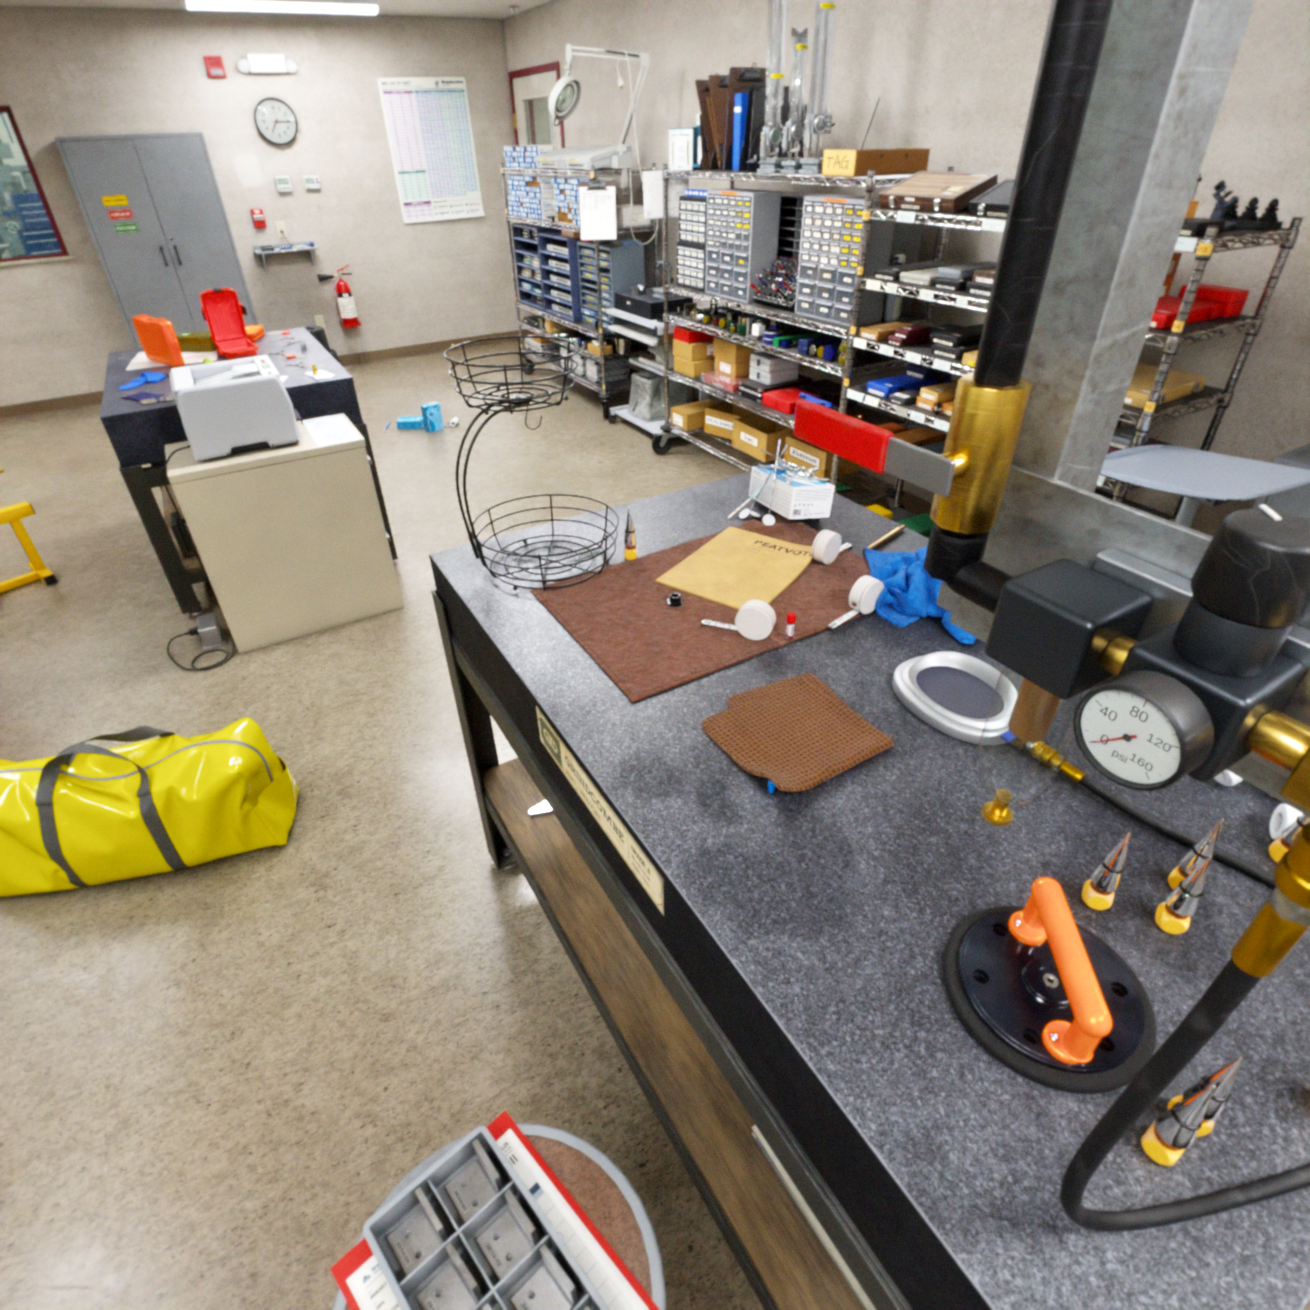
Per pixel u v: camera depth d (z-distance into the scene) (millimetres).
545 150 5047
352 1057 1638
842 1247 731
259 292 6137
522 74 6028
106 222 5105
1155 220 317
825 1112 676
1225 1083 576
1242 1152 606
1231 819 902
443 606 1536
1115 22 293
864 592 1260
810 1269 1043
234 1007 1738
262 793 2094
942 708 1048
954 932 775
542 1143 901
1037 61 2684
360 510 2920
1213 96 297
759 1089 823
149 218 5212
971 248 3142
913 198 2512
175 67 5215
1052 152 287
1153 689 278
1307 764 268
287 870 2067
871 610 1298
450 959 1832
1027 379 373
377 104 5915
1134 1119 397
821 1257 1054
